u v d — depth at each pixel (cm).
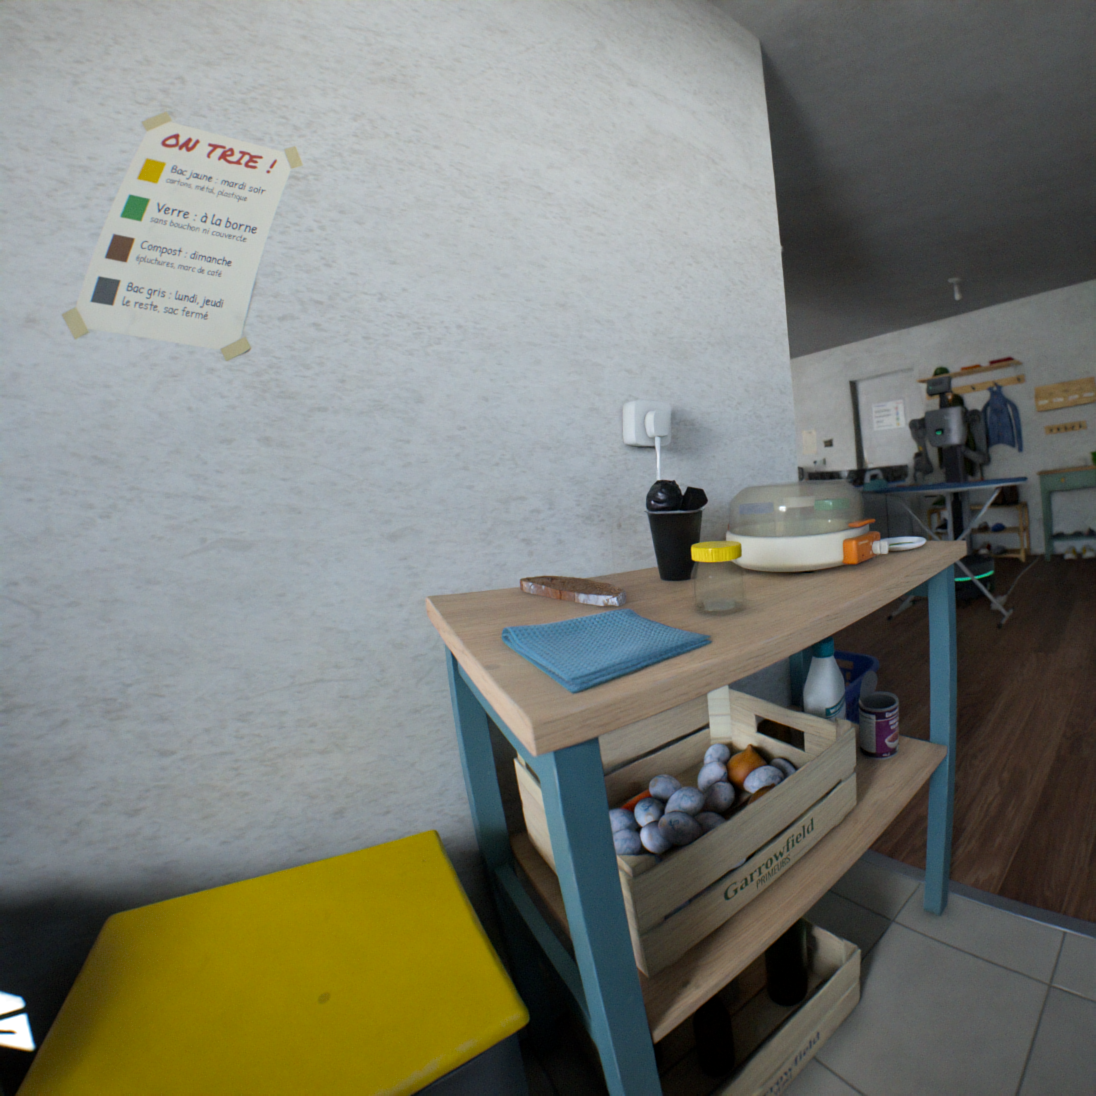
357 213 53.6
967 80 162.2
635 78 98.7
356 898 25.1
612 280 85.7
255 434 40.8
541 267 75.3
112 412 28.4
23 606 18.3
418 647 49.8
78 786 17.1
